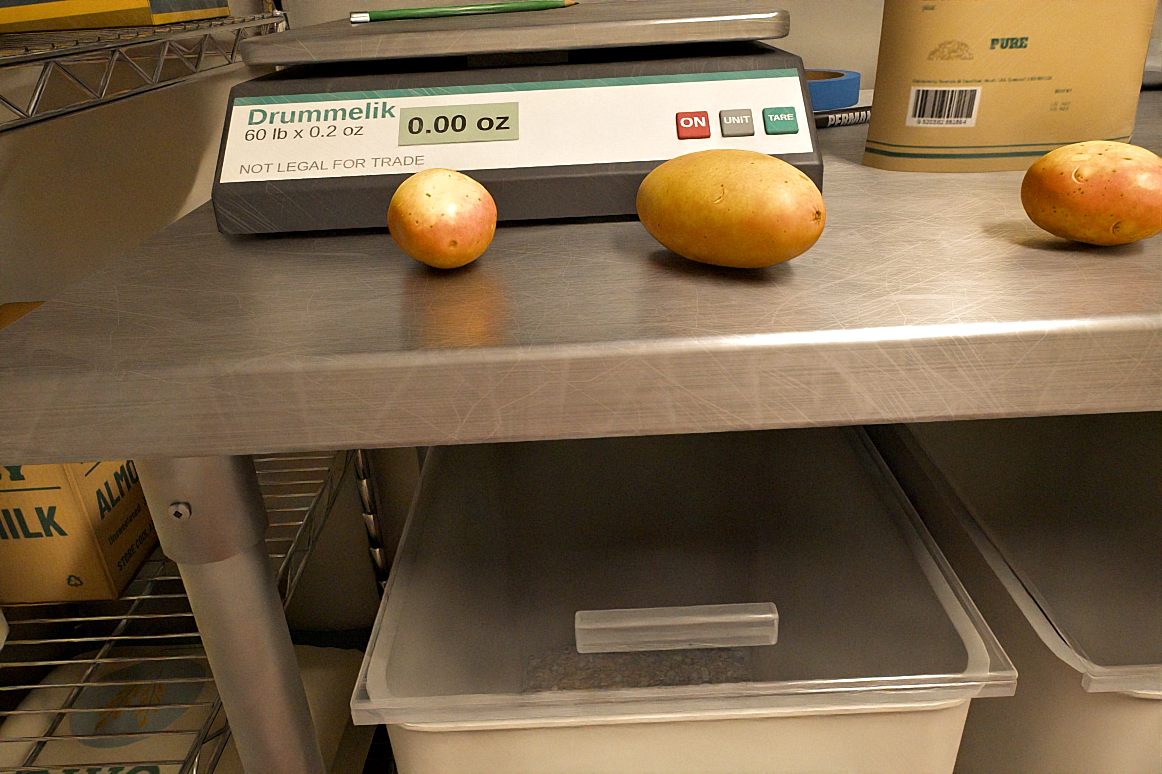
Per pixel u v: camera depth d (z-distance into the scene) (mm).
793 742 423
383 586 1087
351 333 326
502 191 441
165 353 317
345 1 827
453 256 368
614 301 344
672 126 449
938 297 330
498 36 468
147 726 839
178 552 388
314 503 815
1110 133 502
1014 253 373
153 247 451
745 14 466
